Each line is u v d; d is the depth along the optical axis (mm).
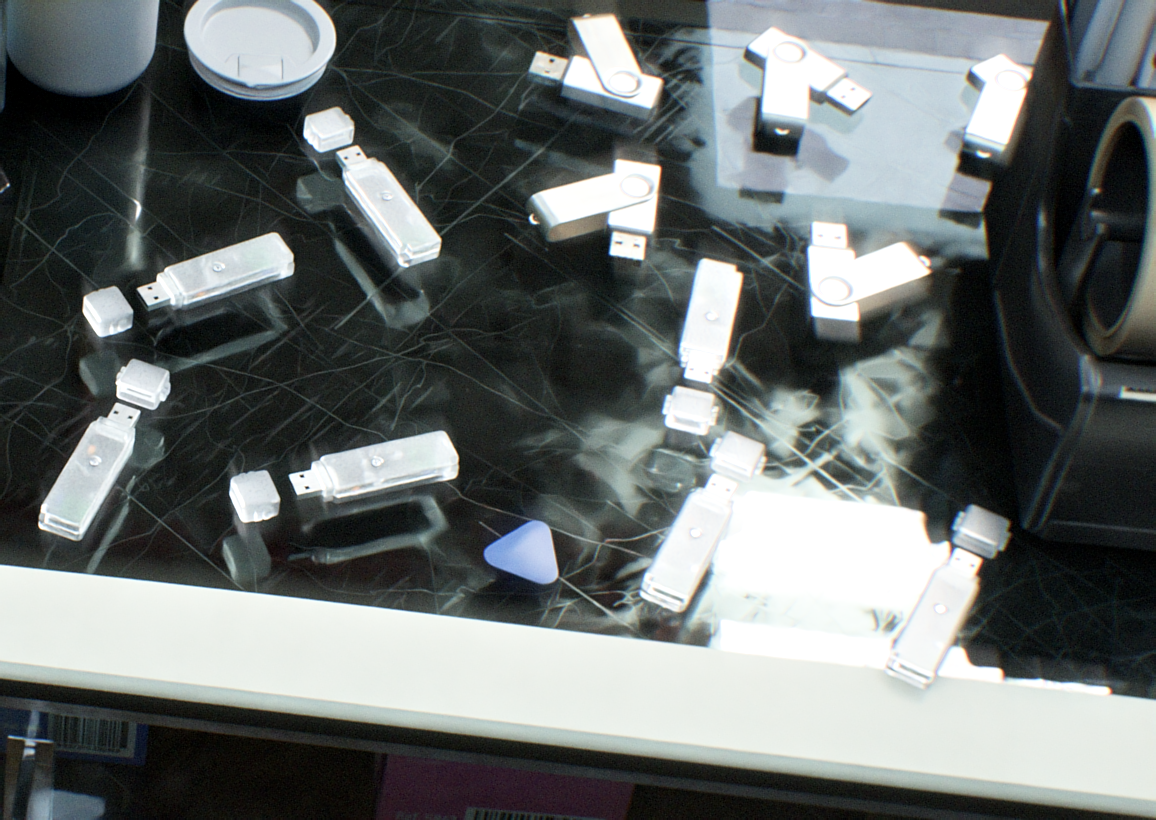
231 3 1212
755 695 1022
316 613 1032
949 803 1028
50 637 1019
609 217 1150
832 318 1124
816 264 1141
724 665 1029
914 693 1026
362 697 1011
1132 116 1046
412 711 1010
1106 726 1023
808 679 1027
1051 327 1061
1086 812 1024
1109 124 1074
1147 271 1014
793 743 1010
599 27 1215
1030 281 1094
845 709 1020
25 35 1166
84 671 1011
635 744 1011
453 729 1014
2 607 1025
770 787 1031
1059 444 1038
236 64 1185
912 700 1025
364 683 1015
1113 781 1008
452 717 1010
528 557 1052
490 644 1028
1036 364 1076
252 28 1206
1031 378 1080
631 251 1141
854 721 1017
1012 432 1098
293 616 1031
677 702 1018
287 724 1032
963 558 1058
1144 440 1032
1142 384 1022
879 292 1144
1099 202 1053
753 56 1216
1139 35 1056
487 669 1022
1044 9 2443
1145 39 1059
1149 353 1041
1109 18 1060
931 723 1019
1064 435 1034
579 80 1197
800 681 1027
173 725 1042
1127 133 1064
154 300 1112
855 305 1128
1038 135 1103
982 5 2442
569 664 1025
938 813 1036
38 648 1016
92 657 1015
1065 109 1079
